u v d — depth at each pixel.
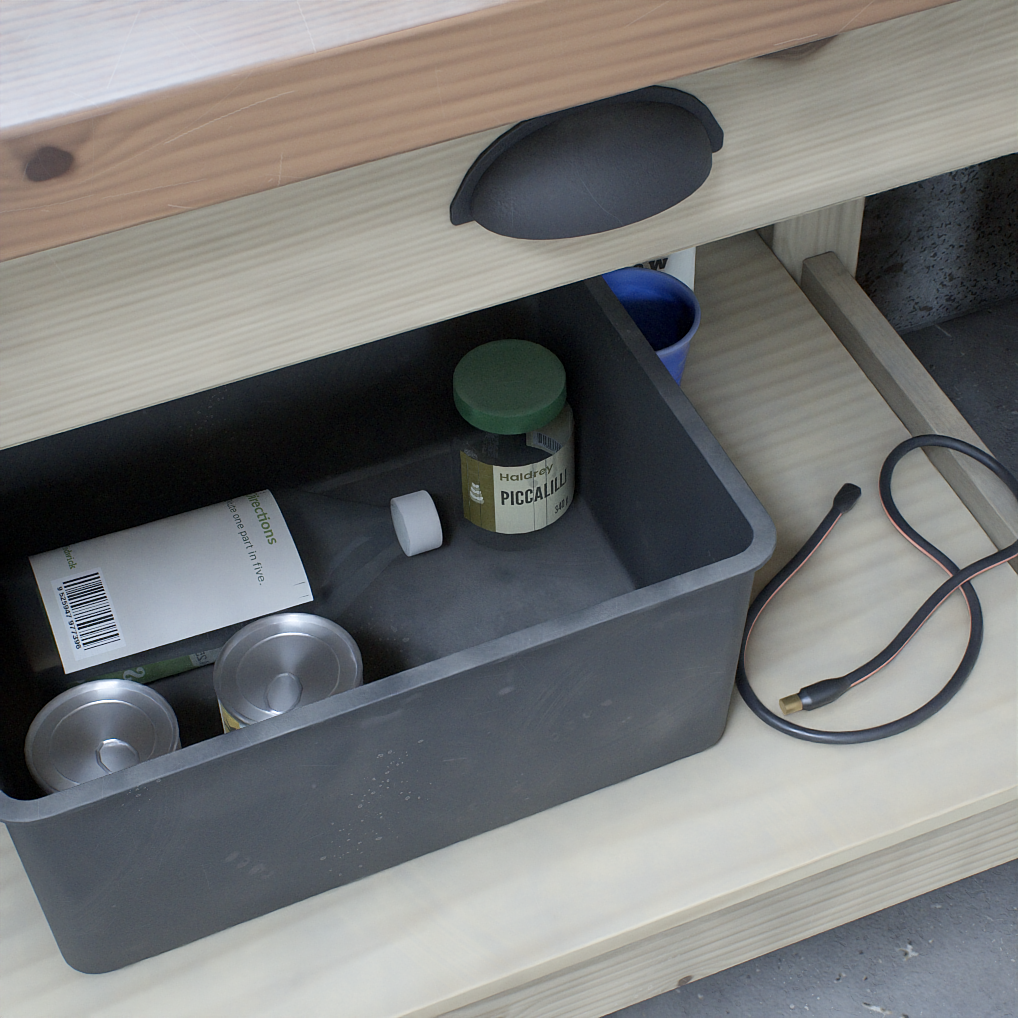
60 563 1.261
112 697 1.132
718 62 0.687
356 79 0.638
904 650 1.284
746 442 1.402
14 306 0.717
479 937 1.160
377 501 1.366
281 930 1.166
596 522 1.345
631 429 1.248
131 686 1.133
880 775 1.224
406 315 0.788
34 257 0.707
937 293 1.803
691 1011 1.404
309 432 1.345
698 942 1.218
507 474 1.280
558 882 1.182
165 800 1.056
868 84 0.798
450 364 1.355
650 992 1.236
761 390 1.433
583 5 0.651
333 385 1.328
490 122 0.668
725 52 0.686
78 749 1.110
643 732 1.192
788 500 1.367
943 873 1.274
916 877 1.265
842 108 0.802
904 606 1.307
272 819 1.105
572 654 1.109
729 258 1.522
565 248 0.796
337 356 1.314
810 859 1.188
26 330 0.726
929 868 1.263
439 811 1.165
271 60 0.624
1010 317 1.836
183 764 1.031
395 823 1.155
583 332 1.278
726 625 1.148
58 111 0.610
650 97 0.759
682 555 1.228
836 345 1.460
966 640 1.288
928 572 1.324
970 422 1.754
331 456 1.365
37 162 0.615
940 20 0.790
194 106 0.622
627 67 0.674
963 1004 1.403
